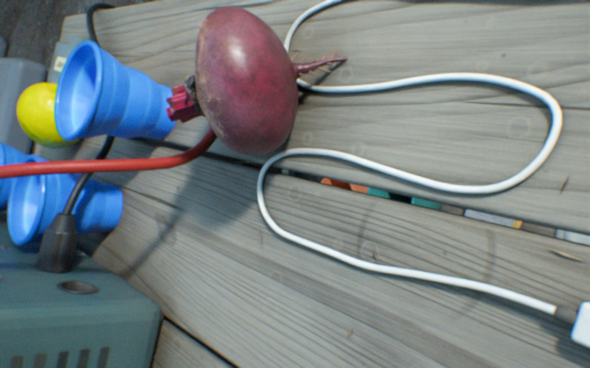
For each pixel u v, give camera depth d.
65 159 0.585
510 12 0.237
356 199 0.284
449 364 0.232
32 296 0.333
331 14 0.319
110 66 0.375
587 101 0.208
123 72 0.388
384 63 0.284
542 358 0.206
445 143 0.250
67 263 0.400
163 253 0.413
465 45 0.251
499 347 0.218
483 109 0.239
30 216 0.462
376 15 0.293
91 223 0.450
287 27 0.347
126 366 0.363
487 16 0.245
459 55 0.252
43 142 0.527
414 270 0.249
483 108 0.239
